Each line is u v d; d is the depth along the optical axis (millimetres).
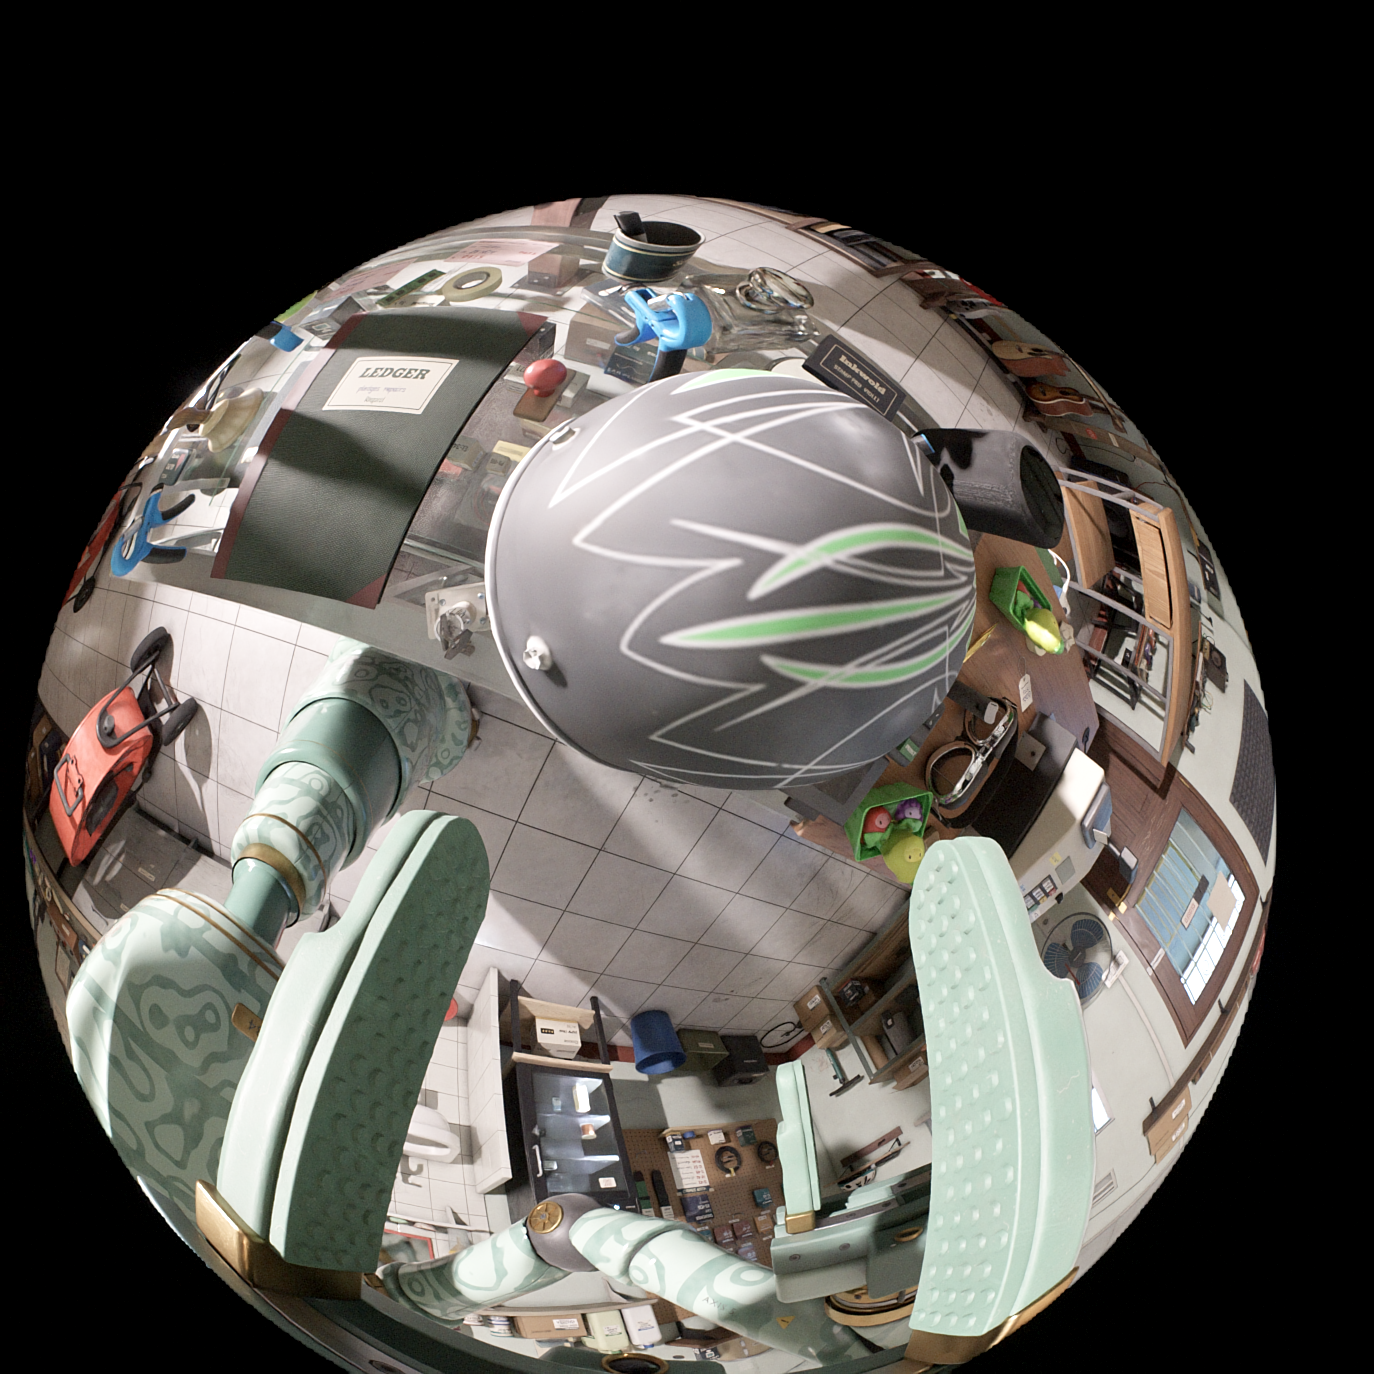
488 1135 1296
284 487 185
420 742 806
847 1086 2240
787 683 142
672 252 86
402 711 745
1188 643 442
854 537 112
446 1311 170
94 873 517
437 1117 1224
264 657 946
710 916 1929
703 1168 1860
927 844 586
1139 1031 814
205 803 1101
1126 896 1186
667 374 205
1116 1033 963
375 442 197
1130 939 1088
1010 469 173
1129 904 1154
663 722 164
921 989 56
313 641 987
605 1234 229
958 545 130
